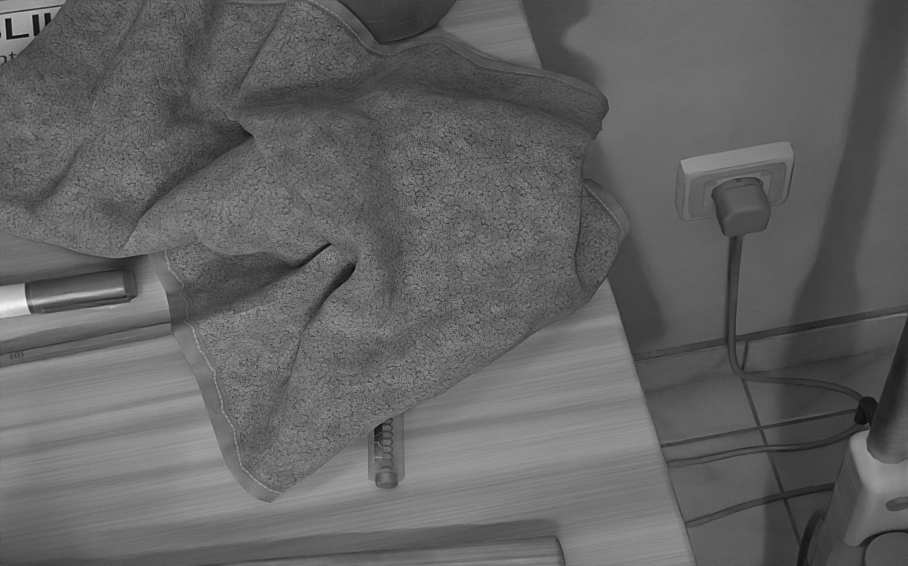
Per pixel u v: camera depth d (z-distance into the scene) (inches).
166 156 39.68
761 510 72.90
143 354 38.64
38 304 38.68
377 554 35.44
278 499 37.00
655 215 63.32
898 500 50.15
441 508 36.75
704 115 58.19
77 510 37.09
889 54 56.99
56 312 39.20
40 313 38.94
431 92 38.66
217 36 41.89
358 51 41.09
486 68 41.01
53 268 39.70
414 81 39.15
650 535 36.29
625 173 60.47
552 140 37.99
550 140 37.98
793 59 56.27
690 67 55.65
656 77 55.80
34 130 40.56
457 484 36.98
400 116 37.89
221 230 37.20
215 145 40.13
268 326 37.55
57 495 37.26
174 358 38.57
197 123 40.55
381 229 36.58
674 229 64.44
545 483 36.90
